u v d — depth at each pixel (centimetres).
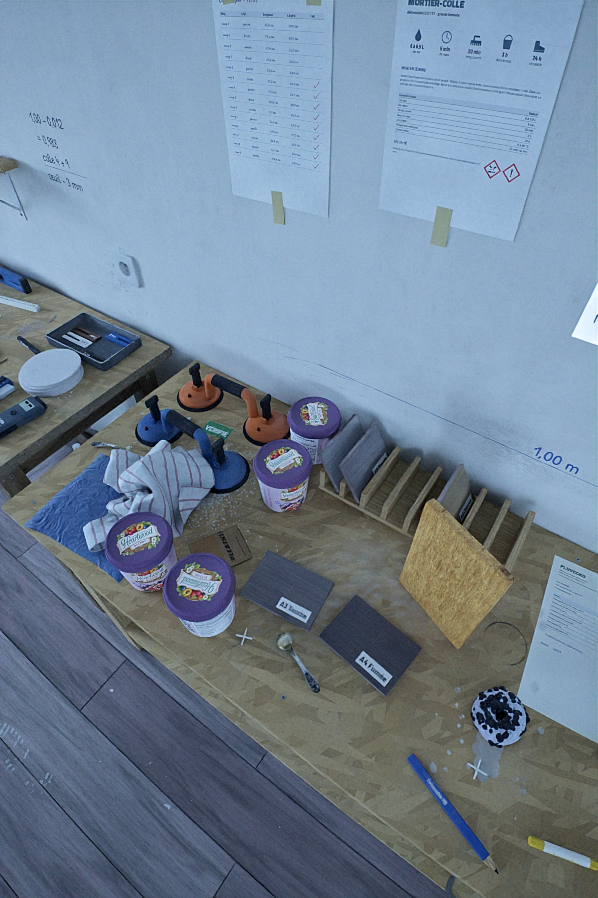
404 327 82.5
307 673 73.9
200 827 126.3
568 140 52.4
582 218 56.5
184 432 99.0
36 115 102.8
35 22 85.8
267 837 124.0
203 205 91.5
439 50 53.8
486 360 77.1
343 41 59.2
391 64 57.8
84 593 160.2
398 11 53.6
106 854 120.9
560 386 72.2
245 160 79.3
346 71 61.4
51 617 164.8
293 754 120.7
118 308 135.5
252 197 83.4
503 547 88.4
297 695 72.4
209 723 142.9
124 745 138.6
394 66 57.6
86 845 122.1
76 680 150.8
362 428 101.0
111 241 116.8
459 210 64.4
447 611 74.4
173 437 108.0
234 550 88.8
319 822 127.2
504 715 68.2
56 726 141.6
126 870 118.7
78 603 168.4
